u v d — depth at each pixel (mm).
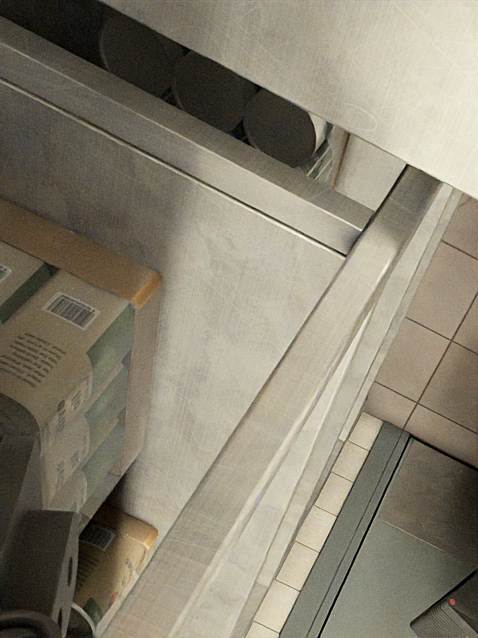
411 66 542
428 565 1877
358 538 1854
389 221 600
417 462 2023
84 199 643
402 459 2015
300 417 481
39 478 159
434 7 514
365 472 1957
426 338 1855
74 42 990
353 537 1852
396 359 1921
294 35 551
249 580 935
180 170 602
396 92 557
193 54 831
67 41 991
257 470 452
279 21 548
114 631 381
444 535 1933
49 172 635
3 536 133
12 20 994
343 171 998
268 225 608
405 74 547
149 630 386
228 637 1037
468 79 537
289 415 478
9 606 133
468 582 1383
